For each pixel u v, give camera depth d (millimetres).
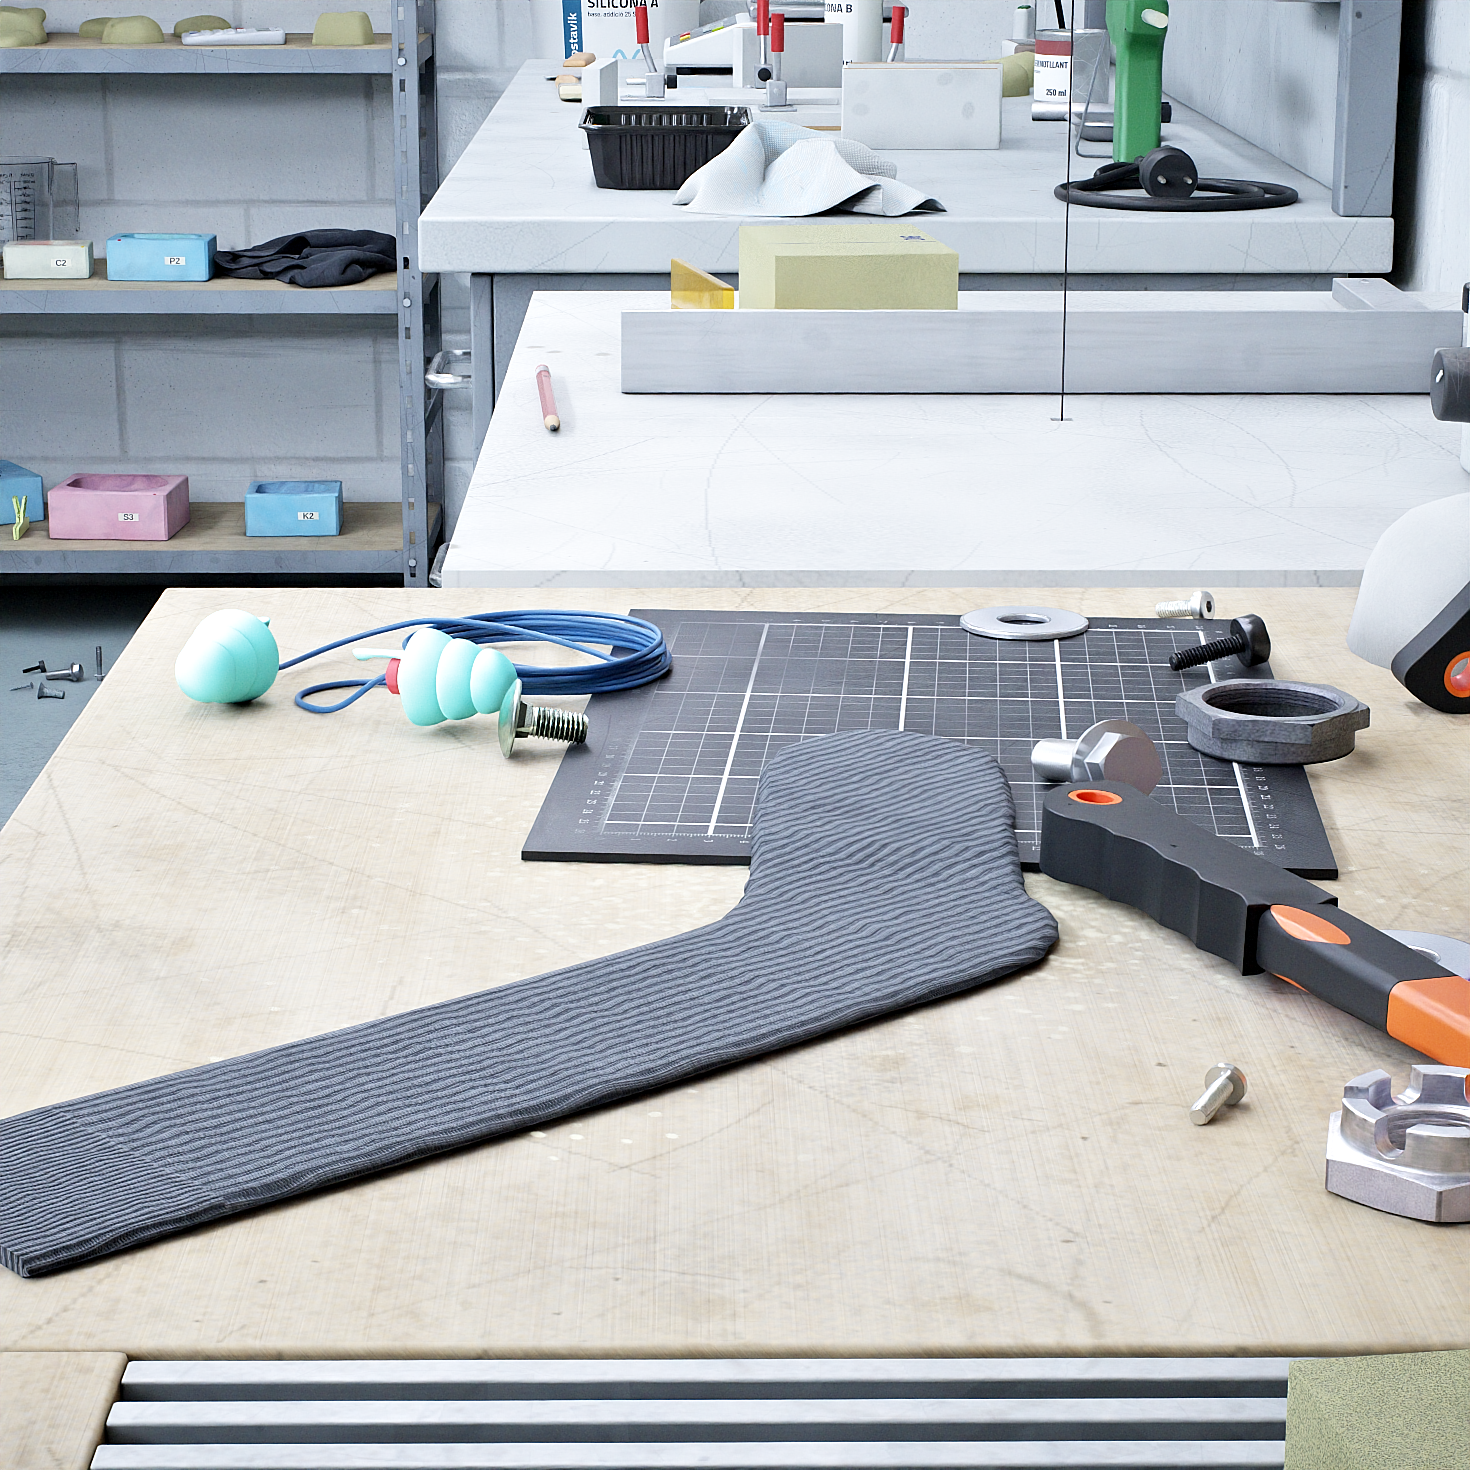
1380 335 1707
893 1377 635
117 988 842
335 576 5487
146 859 947
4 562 5071
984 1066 791
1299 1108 766
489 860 947
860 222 2477
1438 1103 738
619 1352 647
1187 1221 704
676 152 2641
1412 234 2531
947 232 2479
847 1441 619
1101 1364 640
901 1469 602
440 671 1062
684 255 2481
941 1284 673
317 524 5163
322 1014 824
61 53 4887
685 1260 684
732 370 1707
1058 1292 670
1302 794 1001
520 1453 604
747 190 2528
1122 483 1486
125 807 996
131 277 5064
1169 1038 810
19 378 5401
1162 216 2485
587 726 1048
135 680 1143
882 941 863
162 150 5315
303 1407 622
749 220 2476
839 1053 799
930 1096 772
